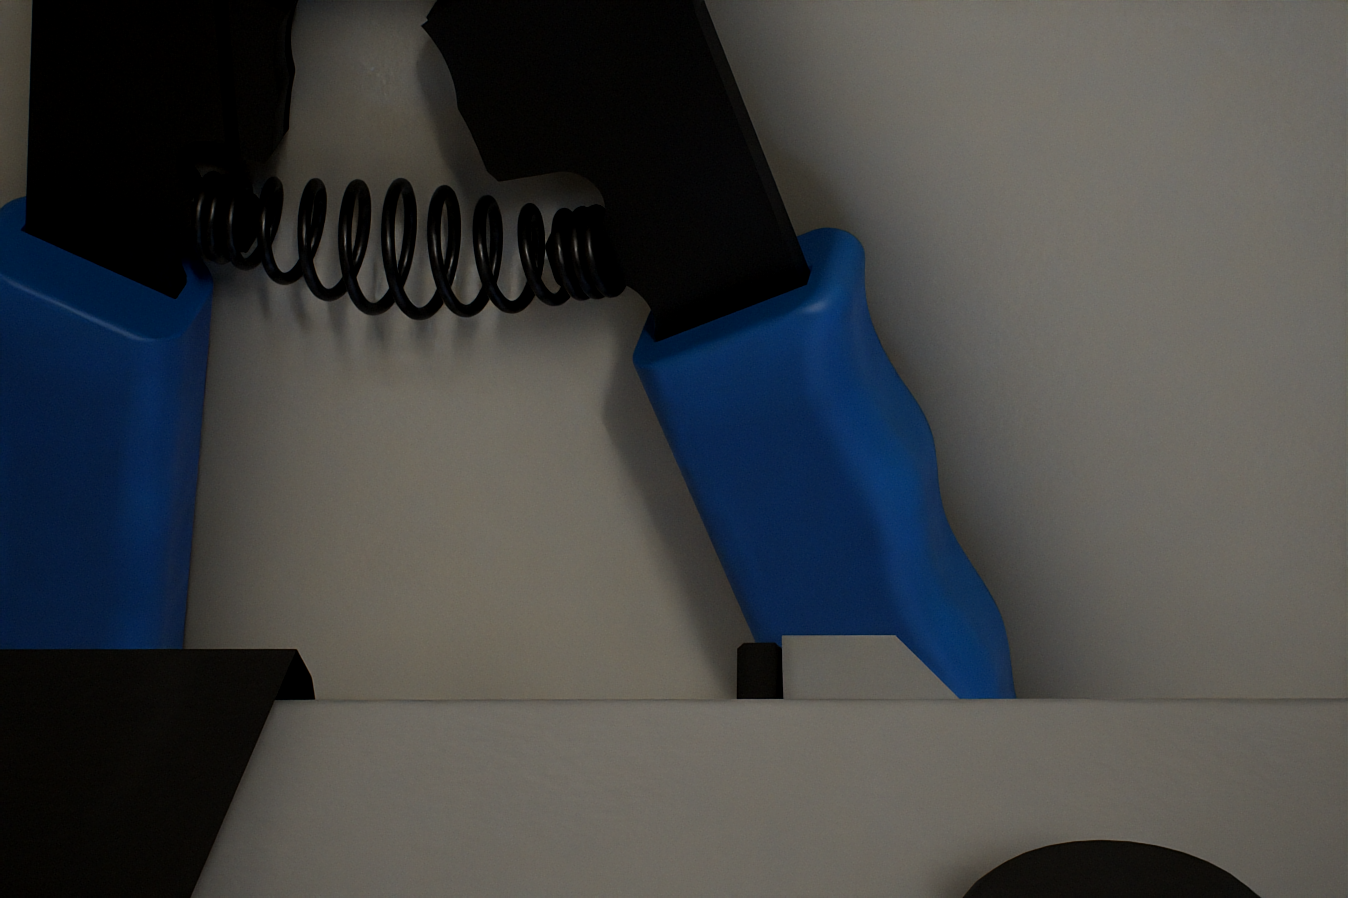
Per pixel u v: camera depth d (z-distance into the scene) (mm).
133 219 199
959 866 51
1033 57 181
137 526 210
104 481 207
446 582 226
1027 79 182
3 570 216
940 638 200
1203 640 212
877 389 192
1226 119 181
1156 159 184
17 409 205
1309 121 179
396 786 55
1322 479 199
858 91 185
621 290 190
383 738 57
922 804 54
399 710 58
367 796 54
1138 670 216
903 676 108
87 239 201
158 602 218
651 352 191
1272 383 194
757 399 188
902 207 191
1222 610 210
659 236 186
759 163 182
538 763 56
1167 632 213
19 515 212
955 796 54
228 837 53
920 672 109
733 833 53
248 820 53
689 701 58
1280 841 52
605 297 202
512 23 178
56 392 203
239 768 53
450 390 212
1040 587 212
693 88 178
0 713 56
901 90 184
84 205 199
